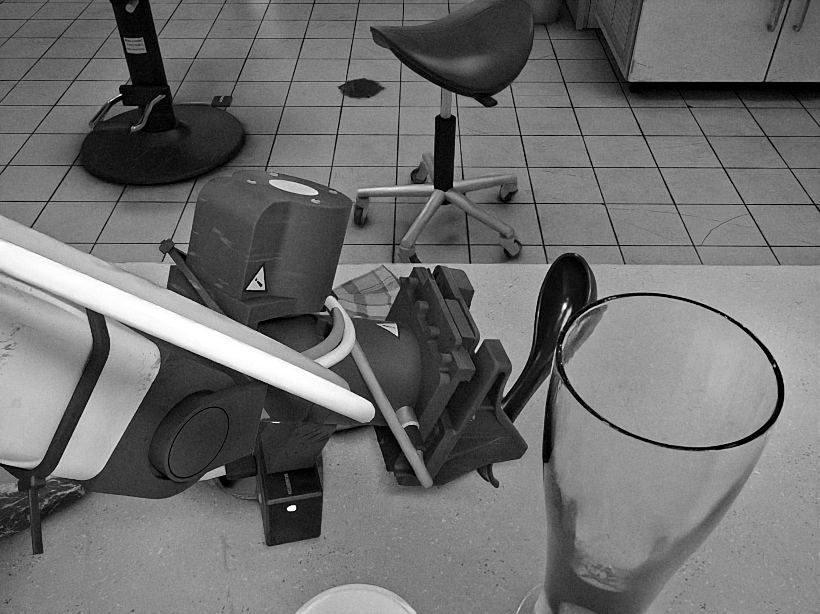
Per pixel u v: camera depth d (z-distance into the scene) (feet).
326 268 1.149
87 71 9.538
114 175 7.506
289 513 1.384
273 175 1.203
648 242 6.807
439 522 1.634
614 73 9.486
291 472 1.397
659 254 6.673
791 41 8.410
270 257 1.083
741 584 1.526
